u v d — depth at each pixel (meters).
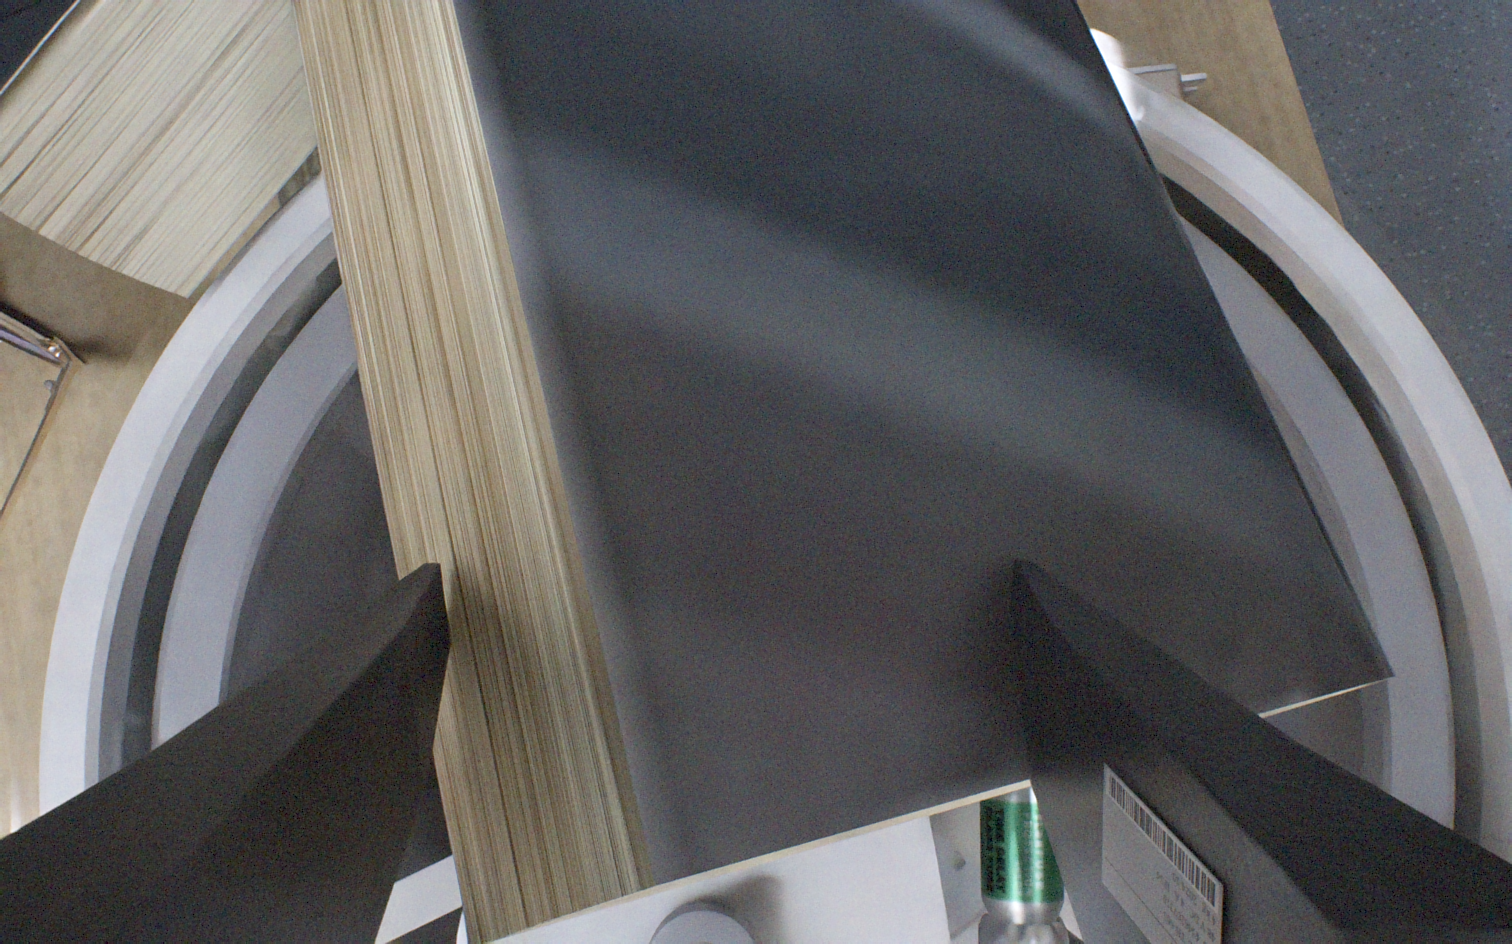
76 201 0.192
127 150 0.195
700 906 0.172
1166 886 0.091
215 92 0.201
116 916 0.072
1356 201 1.319
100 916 0.072
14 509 0.333
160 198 0.201
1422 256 1.311
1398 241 1.313
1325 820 0.081
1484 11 1.356
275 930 0.089
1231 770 0.087
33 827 0.080
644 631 0.108
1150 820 0.093
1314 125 1.332
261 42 0.203
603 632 0.106
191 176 0.204
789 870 0.177
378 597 0.115
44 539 0.332
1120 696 0.097
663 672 0.107
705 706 0.108
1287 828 0.080
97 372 0.340
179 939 0.076
